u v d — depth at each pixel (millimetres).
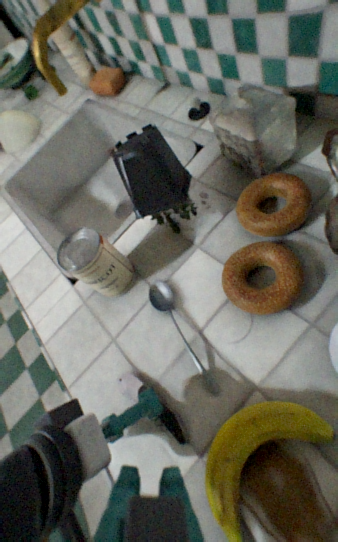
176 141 632
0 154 963
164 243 518
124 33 731
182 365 406
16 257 677
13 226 741
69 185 969
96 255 422
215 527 320
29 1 1030
